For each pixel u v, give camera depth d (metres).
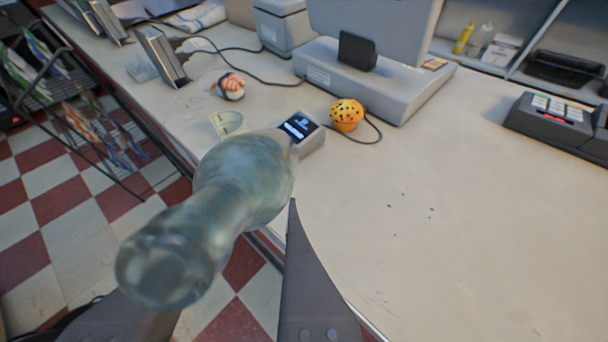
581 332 0.262
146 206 1.422
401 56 0.421
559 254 0.315
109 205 1.433
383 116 0.484
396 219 0.354
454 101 0.531
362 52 0.464
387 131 0.475
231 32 0.807
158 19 0.854
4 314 1.082
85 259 1.230
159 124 0.514
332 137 0.469
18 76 0.815
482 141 0.450
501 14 1.374
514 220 0.347
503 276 0.300
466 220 0.350
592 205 0.359
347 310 0.093
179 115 0.527
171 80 0.565
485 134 0.462
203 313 1.061
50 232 1.332
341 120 0.436
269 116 0.516
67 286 1.149
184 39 0.571
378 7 0.377
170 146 1.184
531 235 0.333
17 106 0.829
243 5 0.758
